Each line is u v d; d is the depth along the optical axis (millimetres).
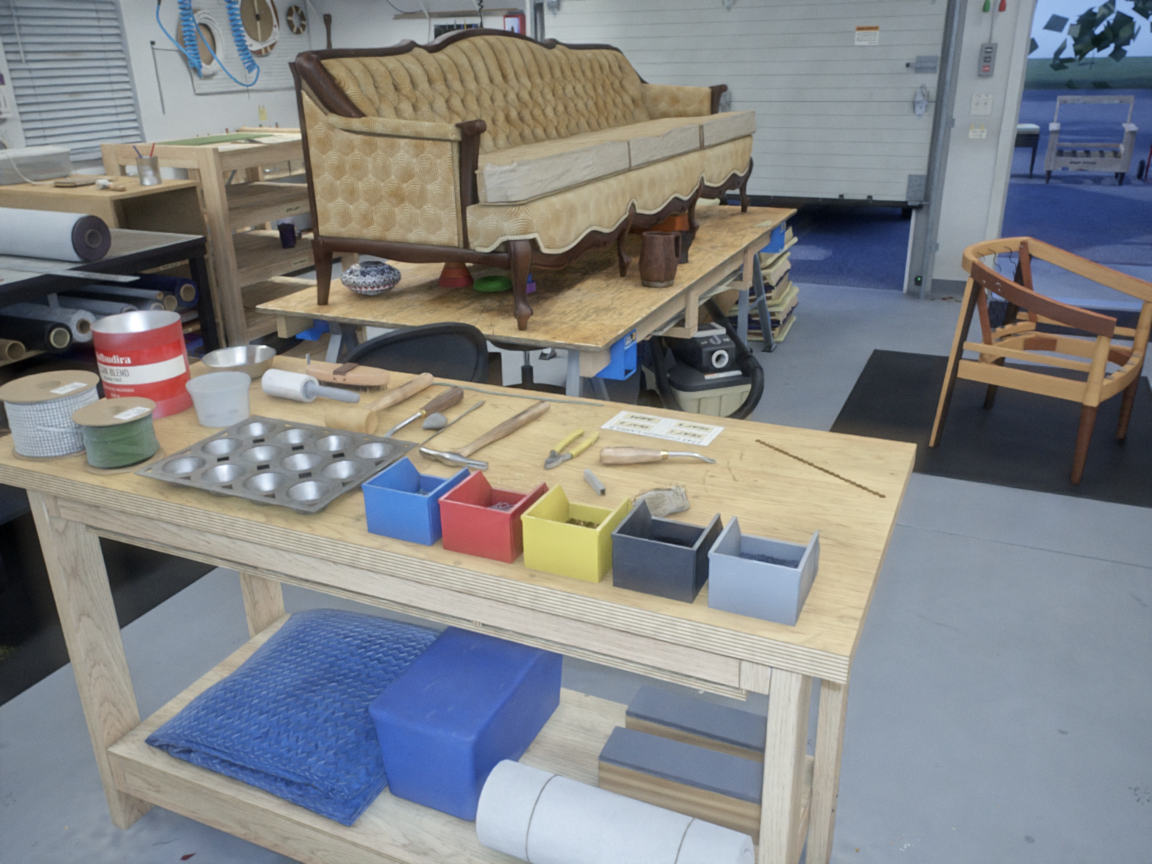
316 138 2863
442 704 1699
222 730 1824
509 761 1665
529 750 1873
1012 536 3069
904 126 5621
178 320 1789
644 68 6136
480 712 1676
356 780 1710
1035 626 2602
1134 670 2417
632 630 1174
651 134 3460
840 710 1678
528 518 1222
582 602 1192
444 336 2601
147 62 5938
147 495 1479
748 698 2339
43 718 2326
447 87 3308
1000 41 5342
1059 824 1953
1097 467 3532
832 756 1718
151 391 1765
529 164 2655
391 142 2752
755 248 4215
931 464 3584
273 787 1754
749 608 1131
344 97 2781
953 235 5790
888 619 2645
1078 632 2573
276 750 1771
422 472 1538
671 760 1695
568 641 1303
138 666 2513
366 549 1318
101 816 2025
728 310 4955
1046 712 2273
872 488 1451
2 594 2851
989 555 2960
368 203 2861
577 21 6211
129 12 5776
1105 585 2789
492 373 3405
